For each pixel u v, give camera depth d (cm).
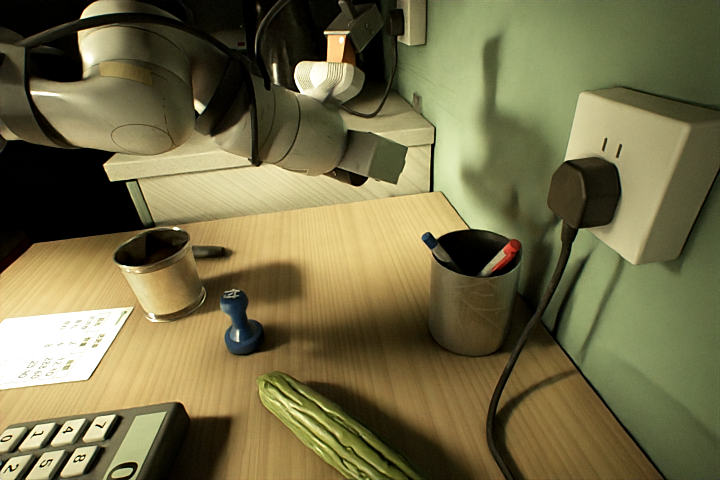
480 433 31.4
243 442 32.1
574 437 30.7
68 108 24.5
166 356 40.6
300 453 31.0
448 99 59.7
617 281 29.9
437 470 29.2
